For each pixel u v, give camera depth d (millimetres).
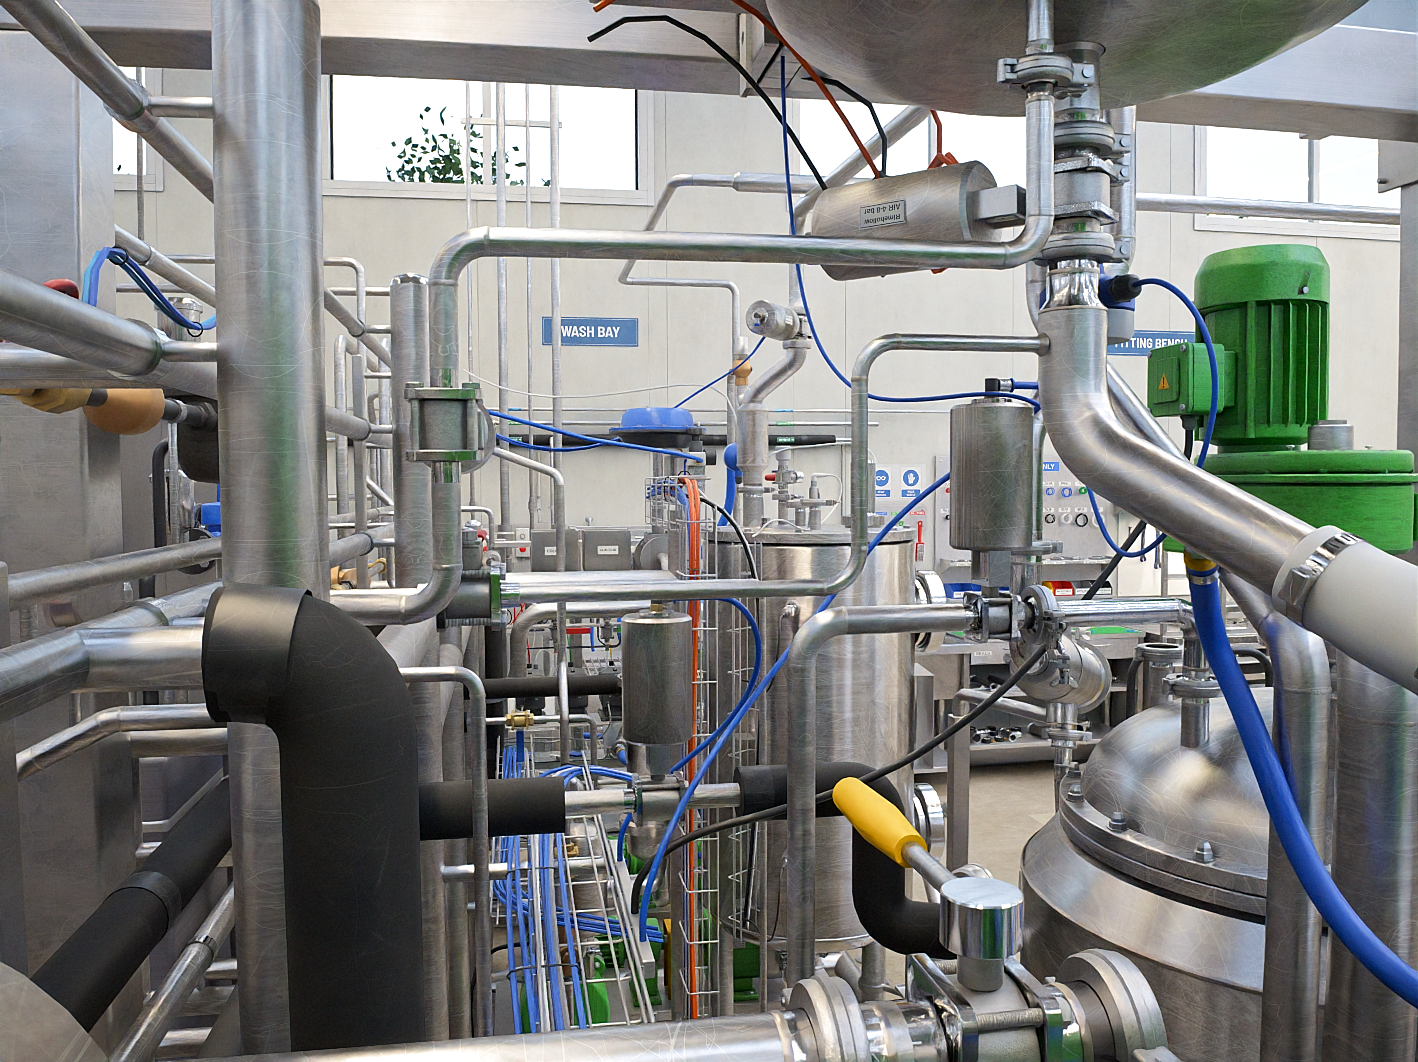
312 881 512
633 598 819
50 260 1231
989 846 5459
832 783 1322
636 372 6573
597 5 1103
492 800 1253
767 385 2864
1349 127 1592
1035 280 1235
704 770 1236
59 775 1261
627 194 6497
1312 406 1294
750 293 6668
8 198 1220
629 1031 398
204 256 3486
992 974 413
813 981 416
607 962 3154
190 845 1238
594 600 815
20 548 1241
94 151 1277
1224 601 4760
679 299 6595
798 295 2823
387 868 522
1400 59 1520
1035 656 1320
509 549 4098
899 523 6831
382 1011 522
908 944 1332
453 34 1296
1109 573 1328
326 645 512
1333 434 1214
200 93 6065
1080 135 836
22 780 1254
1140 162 7071
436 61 1342
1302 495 1183
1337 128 1597
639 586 820
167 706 1217
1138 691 6735
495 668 3542
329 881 511
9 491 1236
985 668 7061
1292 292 1272
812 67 1282
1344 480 1156
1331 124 1579
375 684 519
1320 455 1170
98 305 1290
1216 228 7177
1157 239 7119
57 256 1232
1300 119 1559
